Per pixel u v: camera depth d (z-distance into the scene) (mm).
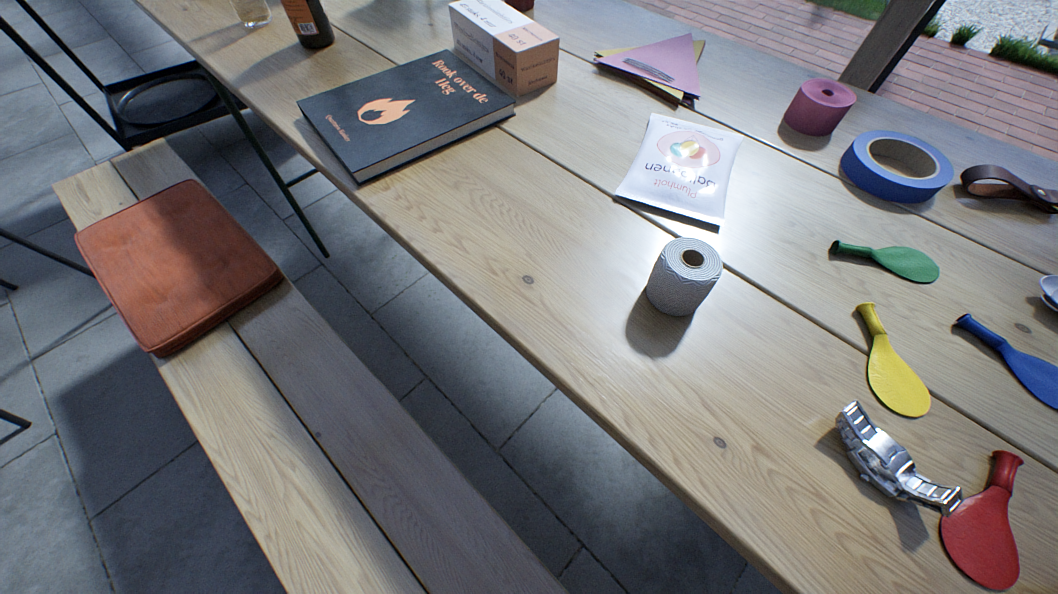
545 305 395
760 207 474
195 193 854
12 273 1348
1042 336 379
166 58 2155
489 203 475
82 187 914
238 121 945
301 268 1367
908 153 512
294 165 1669
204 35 705
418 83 582
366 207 474
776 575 277
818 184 497
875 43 1557
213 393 646
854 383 352
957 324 380
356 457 593
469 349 1201
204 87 1616
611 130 557
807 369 359
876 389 346
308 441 605
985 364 363
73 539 924
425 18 749
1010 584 270
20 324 1239
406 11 765
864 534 288
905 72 2123
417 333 1230
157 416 1083
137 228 801
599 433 1066
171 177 935
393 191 485
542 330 379
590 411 345
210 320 697
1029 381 350
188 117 1454
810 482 307
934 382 353
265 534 537
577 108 587
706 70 650
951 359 365
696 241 363
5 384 1131
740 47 694
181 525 941
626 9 776
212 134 1783
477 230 450
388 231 467
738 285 410
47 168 1648
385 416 627
